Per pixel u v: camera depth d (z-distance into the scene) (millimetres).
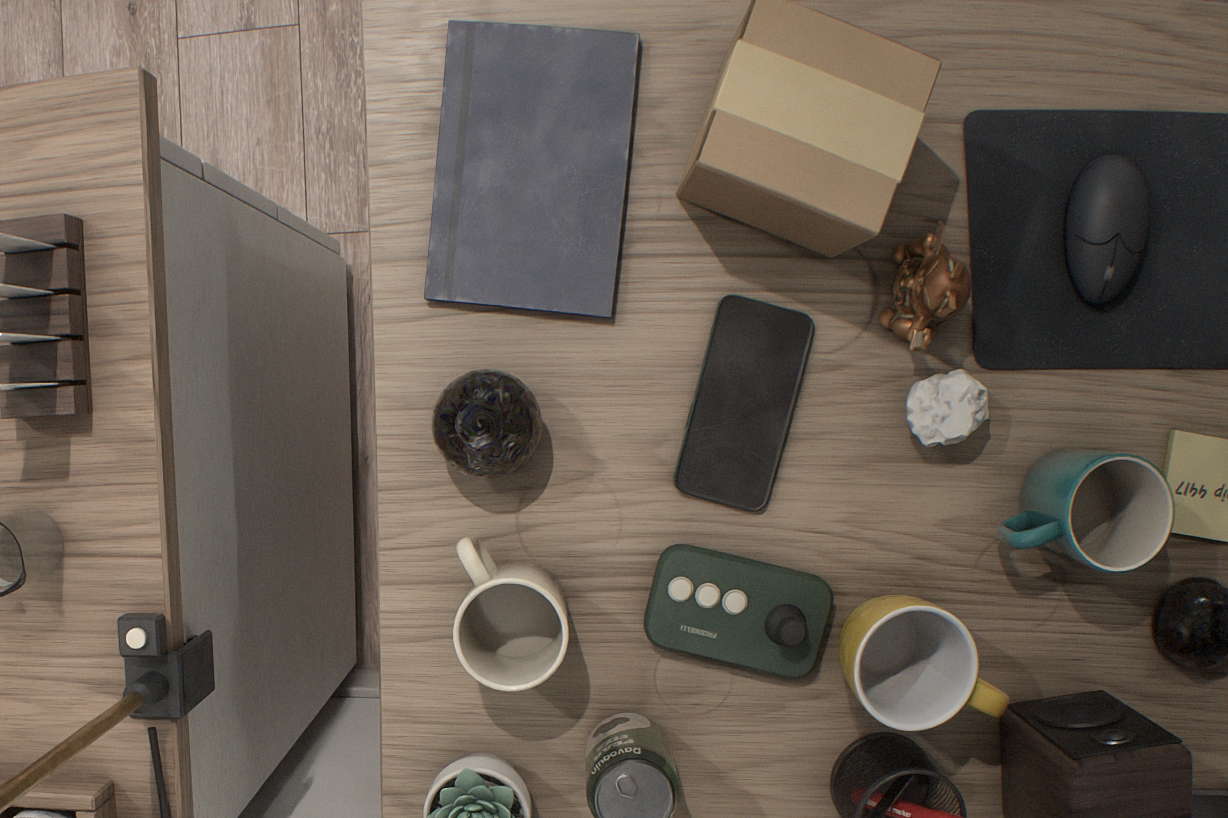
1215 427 736
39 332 754
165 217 836
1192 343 724
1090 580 791
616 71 777
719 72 770
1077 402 762
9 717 868
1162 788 674
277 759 1219
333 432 1462
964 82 725
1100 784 685
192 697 845
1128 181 681
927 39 724
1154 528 702
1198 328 720
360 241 1567
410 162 844
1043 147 720
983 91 723
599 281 820
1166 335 728
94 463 800
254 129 1560
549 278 829
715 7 758
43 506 818
